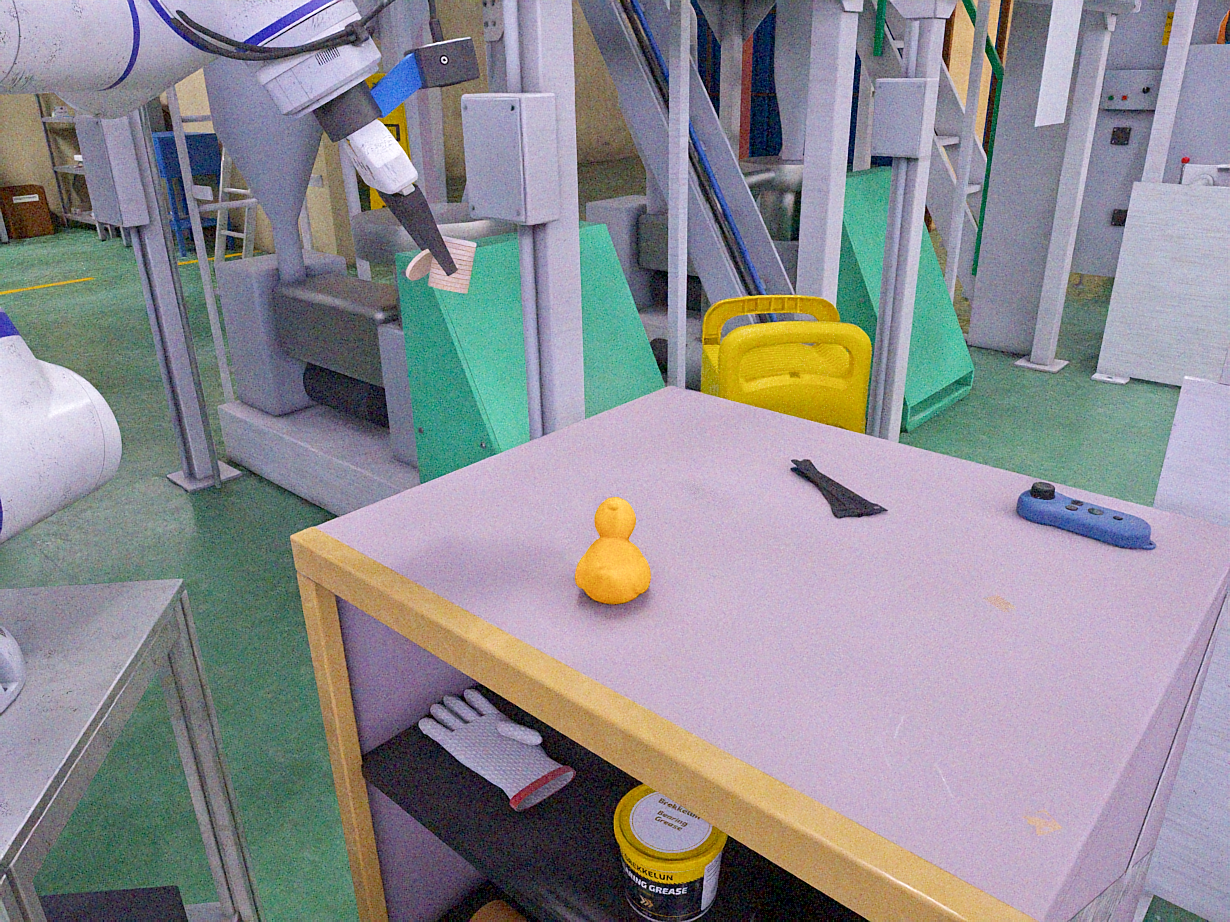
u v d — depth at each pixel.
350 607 1.076
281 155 2.627
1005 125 3.913
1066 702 0.721
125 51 0.664
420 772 1.117
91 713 0.866
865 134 5.684
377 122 0.726
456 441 2.113
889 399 2.821
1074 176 3.668
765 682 0.753
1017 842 0.592
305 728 1.865
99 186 2.603
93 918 1.150
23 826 0.738
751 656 0.787
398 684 1.165
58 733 0.840
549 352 1.646
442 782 1.101
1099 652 0.782
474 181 1.520
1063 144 3.784
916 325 3.408
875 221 3.351
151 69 0.703
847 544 0.968
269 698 1.958
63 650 0.964
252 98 2.524
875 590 0.882
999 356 4.153
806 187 2.254
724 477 1.134
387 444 2.762
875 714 0.713
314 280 2.873
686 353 3.378
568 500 1.081
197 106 7.071
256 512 2.802
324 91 0.698
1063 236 3.766
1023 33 3.756
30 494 0.905
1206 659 0.965
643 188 10.362
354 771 1.126
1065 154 3.666
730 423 1.306
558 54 1.472
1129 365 3.774
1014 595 0.869
